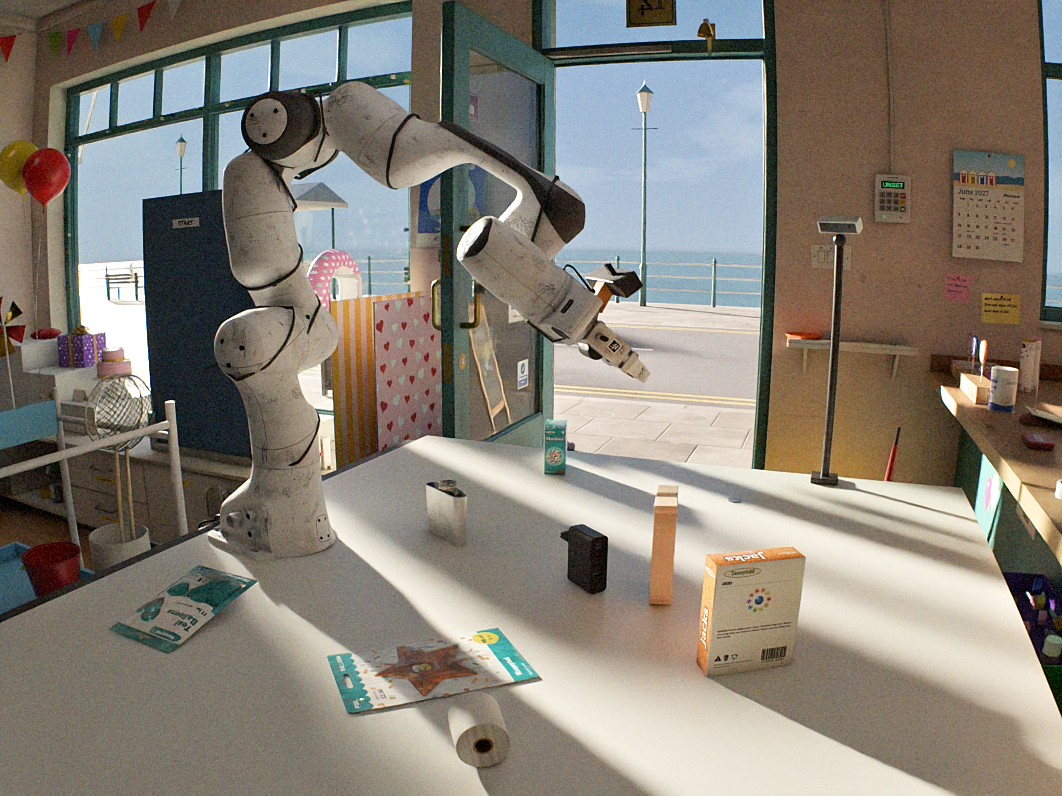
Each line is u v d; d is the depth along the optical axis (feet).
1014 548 5.371
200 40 11.512
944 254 8.050
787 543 4.043
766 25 8.358
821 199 8.478
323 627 3.100
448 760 2.247
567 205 3.405
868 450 8.777
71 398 11.601
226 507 3.968
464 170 7.365
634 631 3.112
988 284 7.907
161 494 9.877
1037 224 7.548
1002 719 2.244
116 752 2.102
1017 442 4.908
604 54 9.102
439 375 9.766
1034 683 2.433
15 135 13.002
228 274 9.271
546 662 2.868
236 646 2.888
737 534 4.199
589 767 2.217
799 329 8.849
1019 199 7.522
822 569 3.678
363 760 2.224
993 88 7.441
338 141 3.524
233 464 9.673
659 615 3.252
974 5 7.308
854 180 8.292
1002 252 7.715
